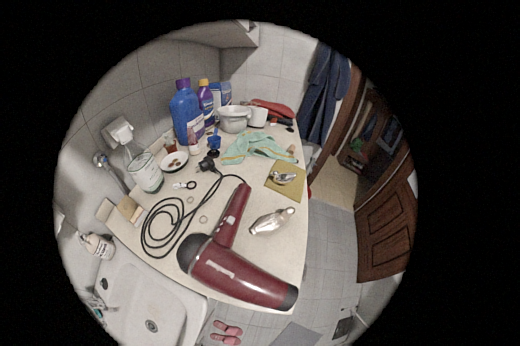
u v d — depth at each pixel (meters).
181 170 0.385
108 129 0.172
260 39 0.278
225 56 0.460
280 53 0.352
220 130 0.544
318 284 0.874
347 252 1.014
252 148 0.417
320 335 0.512
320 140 0.792
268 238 0.268
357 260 0.933
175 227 0.273
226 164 0.395
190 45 0.224
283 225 0.285
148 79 0.220
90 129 0.129
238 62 0.498
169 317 0.278
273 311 0.179
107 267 0.234
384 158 1.128
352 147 1.525
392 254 0.398
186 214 0.284
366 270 0.701
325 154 0.894
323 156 0.920
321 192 1.495
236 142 0.457
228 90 0.541
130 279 0.291
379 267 0.519
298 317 0.710
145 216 0.290
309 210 1.337
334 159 2.011
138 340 0.160
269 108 0.553
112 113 0.179
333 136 0.723
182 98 0.303
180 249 0.179
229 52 0.424
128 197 0.303
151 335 0.205
